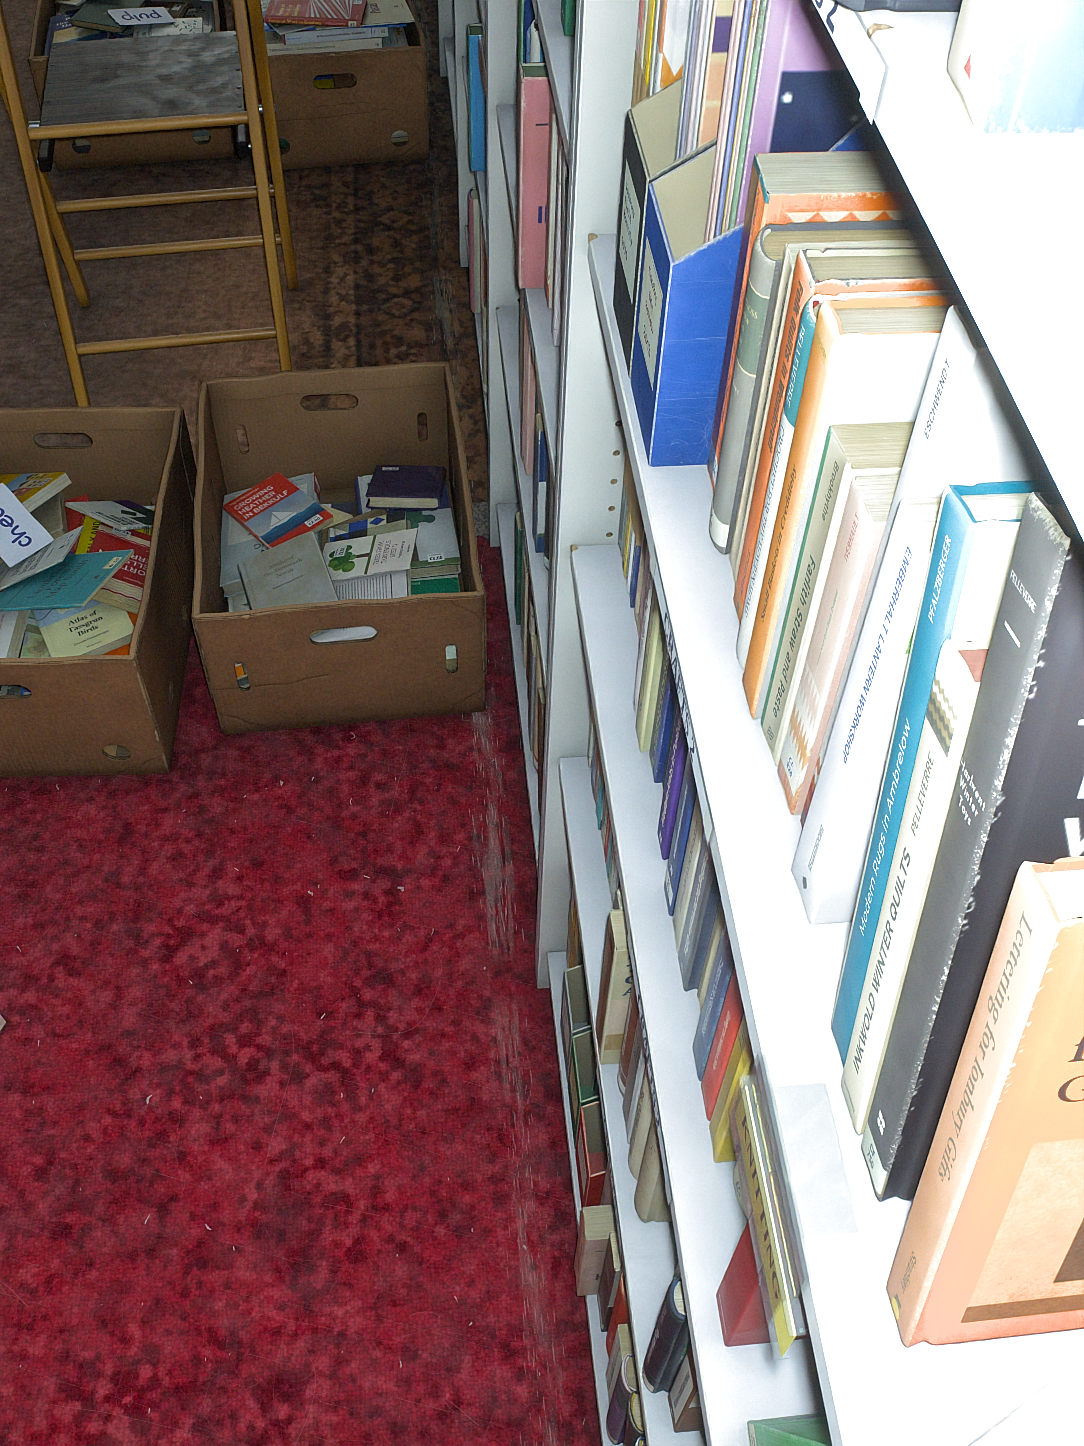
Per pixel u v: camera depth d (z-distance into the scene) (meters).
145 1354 1.464
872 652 0.479
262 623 1.820
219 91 2.238
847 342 0.492
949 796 0.415
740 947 0.582
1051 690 0.360
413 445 2.265
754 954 0.579
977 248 0.297
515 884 1.845
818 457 0.533
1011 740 0.368
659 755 0.965
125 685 1.793
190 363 2.531
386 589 1.983
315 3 2.830
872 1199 0.514
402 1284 1.517
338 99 2.860
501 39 1.598
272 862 1.859
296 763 1.963
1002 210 0.298
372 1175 1.594
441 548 2.152
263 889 1.832
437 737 1.998
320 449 2.244
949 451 0.428
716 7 0.659
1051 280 0.282
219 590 2.051
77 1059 1.675
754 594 0.638
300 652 1.875
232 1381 1.450
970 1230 0.431
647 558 1.024
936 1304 0.461
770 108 0.619
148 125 2.117
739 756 0.644
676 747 0.865
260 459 2.249
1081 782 0.380
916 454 0.447
